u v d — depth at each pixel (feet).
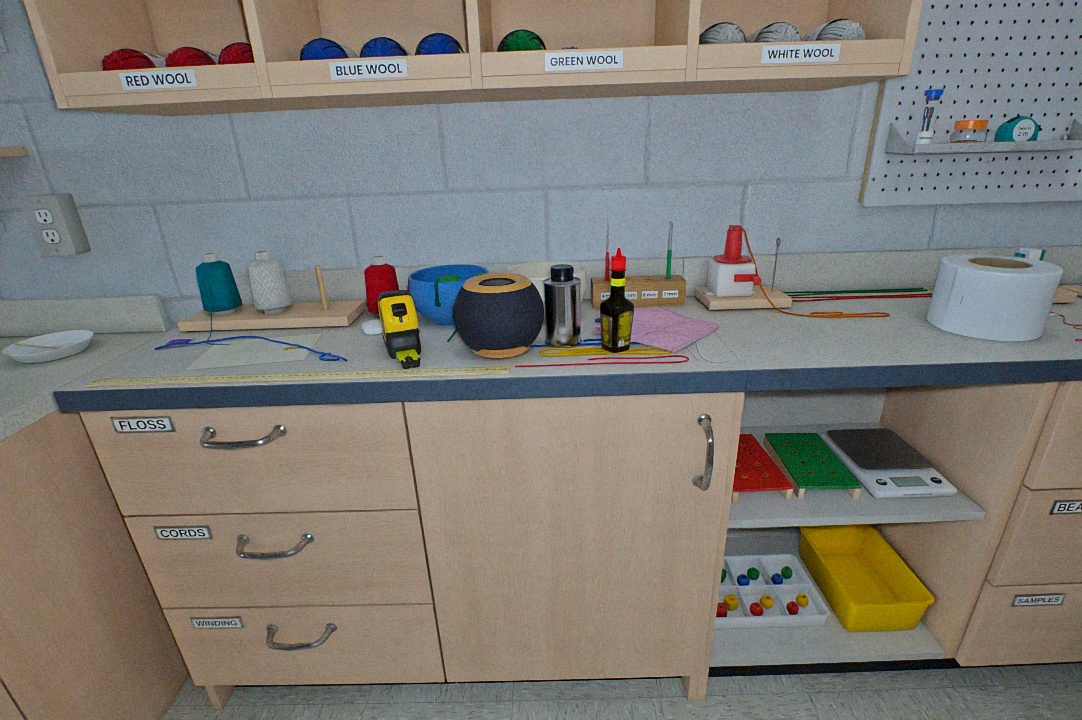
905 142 3.051
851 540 4.133
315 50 2.513
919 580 3.514
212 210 3.476
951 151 2.979
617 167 3.377
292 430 2.630
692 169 3.382
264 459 2.696
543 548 2.917
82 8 2.575
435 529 2.866
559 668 3.285
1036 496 2.789
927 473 3.233
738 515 3.044
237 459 2.696
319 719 3.467
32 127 3.277
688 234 3.538
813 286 3.547
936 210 3.487
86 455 2.999
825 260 3.479
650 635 3.175
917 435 3.553
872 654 3.344
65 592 2.832
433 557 2.942
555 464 2.706
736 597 3.797
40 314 3.620
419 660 3.258
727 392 2.550
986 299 2.606
